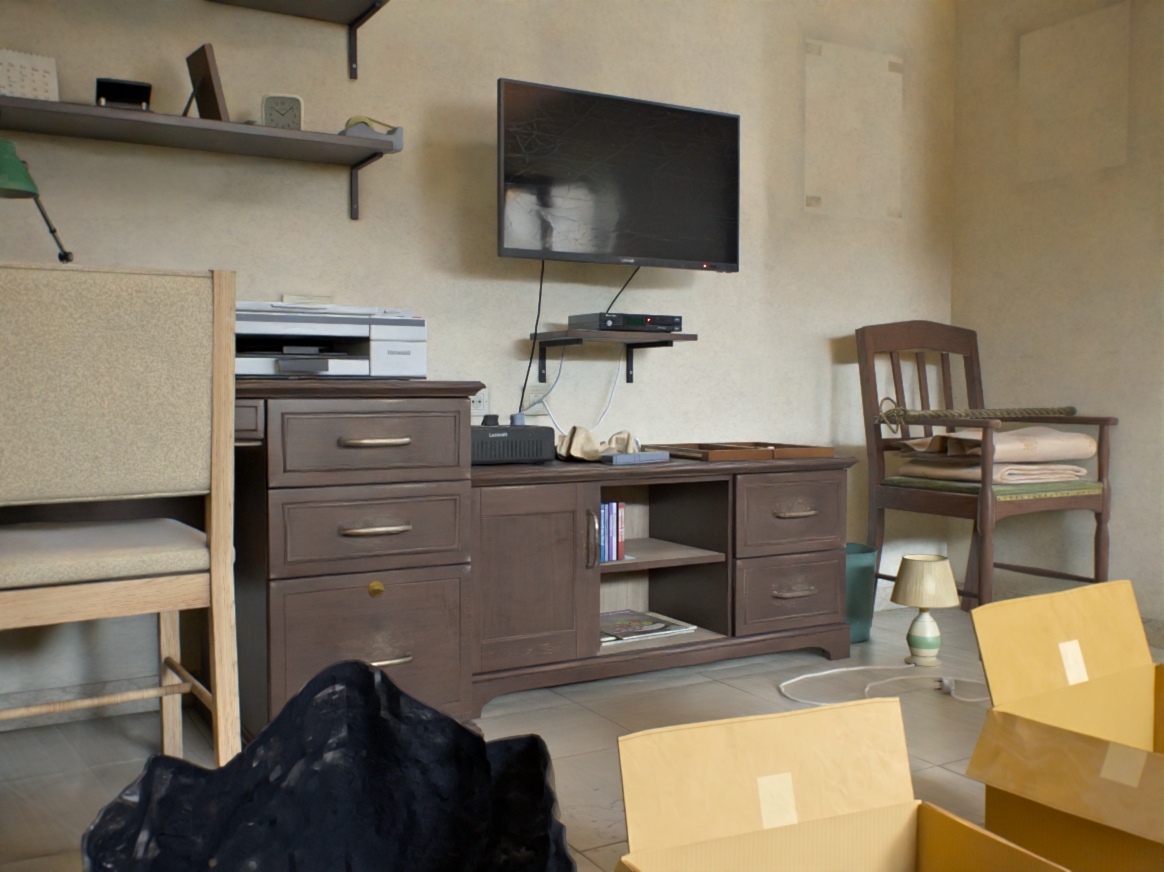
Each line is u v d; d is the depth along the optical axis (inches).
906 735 91.48
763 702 101.02
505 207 104.62
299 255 103.51
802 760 52.29
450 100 110.48
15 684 92.92
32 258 92.34
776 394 132.87
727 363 129.01
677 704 100.32
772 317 132.11
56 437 63.52
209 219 99.33
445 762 42.37
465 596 84.97
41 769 83.11
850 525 139.69
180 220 98.10
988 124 141.27
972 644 123.93
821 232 135.44
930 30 143.40
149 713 97.39
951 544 147.93
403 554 82.38
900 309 142.62
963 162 144.88
